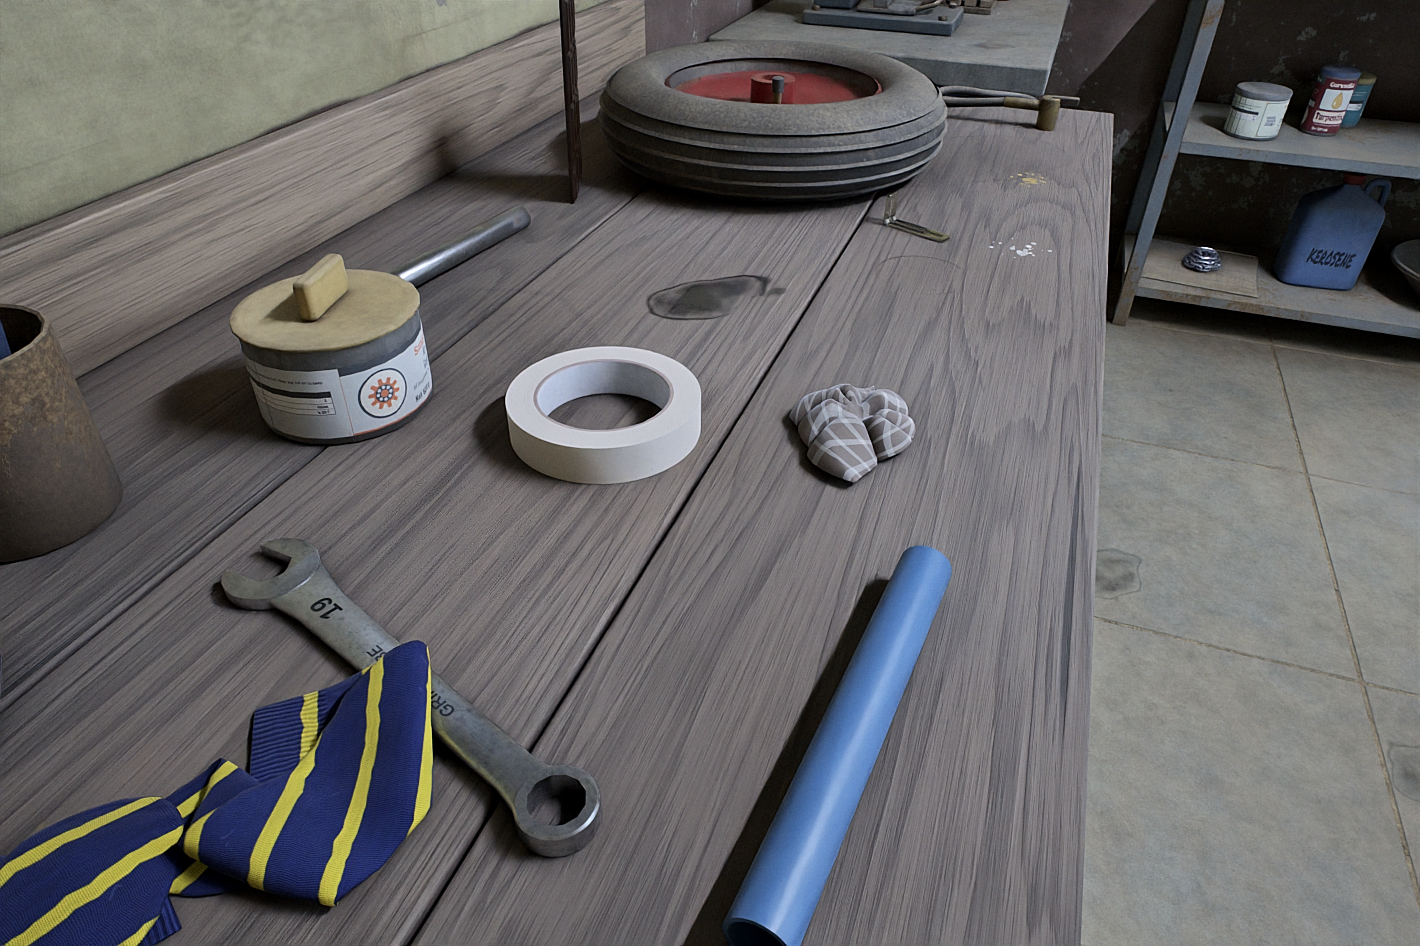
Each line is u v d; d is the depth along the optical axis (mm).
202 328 651
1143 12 2492
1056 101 1048
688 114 824
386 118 815
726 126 810
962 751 372
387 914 315
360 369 517
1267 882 1247
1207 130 2333
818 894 308
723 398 586
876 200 877
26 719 378
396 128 830
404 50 854
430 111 870
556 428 513
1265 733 1446
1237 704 1491
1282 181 2599
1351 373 2361
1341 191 2370
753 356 630
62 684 393
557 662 407
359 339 507
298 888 310
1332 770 1392
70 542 463
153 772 359
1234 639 1607
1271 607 1672
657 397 573
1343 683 1530
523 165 942
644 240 790
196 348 628
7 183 550
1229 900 1226
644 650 414
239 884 321
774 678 402
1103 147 1019
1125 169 2718
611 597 440
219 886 320
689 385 552
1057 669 408
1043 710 390
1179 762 1400
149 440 540
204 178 651
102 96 594
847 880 327
